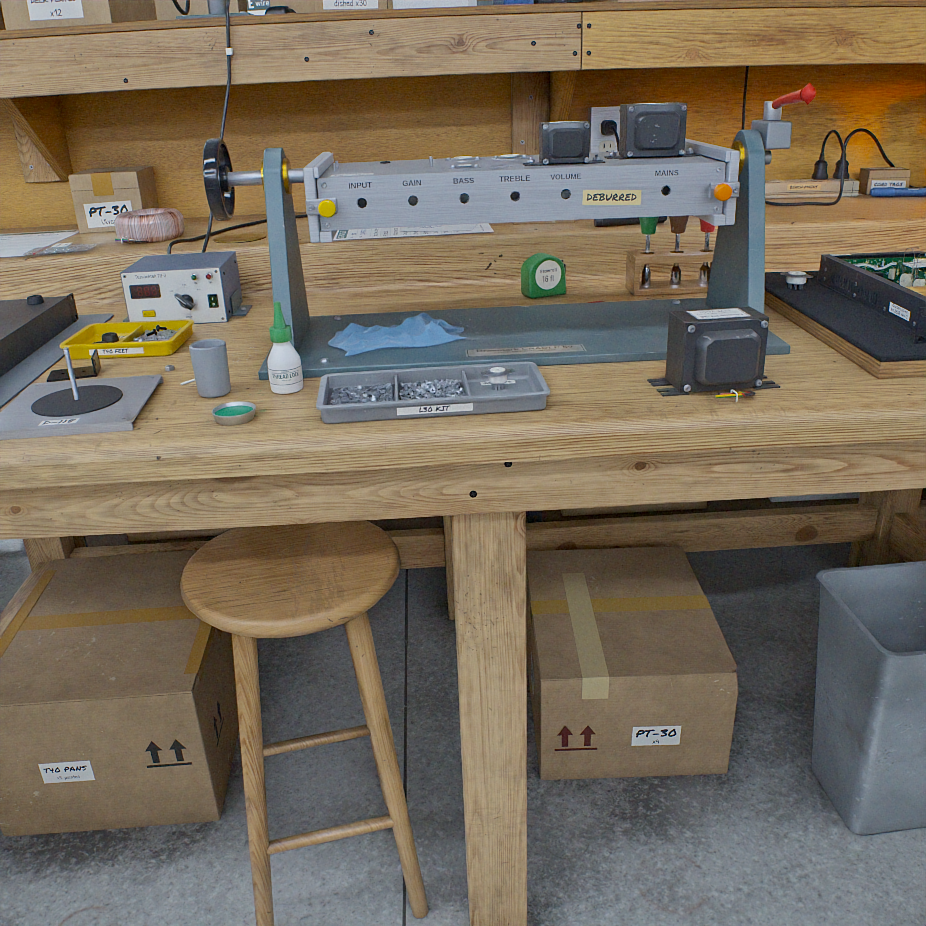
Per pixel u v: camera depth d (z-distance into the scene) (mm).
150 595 1738
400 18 1374
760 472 985
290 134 1730
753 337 922
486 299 1392
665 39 1405
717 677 1553
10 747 1474
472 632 1102
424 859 1487
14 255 1455
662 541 2112
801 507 2131
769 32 1408
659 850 1485
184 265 1308
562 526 2089
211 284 1296
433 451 894
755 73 1726
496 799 1222
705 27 1400
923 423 910
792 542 2133
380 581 1158
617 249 1471
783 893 1393
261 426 916
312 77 1402
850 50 1425
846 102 1757
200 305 1308
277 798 1627
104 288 1452
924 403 912
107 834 1556
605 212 1028
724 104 1748
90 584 1784
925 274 1173
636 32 1399
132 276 1285
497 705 1152
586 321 1205
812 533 2126
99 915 1399
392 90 1707
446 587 2284
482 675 1130
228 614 1098
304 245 1443
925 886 1389
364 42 1385
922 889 1384
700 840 1501
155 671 1510
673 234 1465
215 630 1662
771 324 1205
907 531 2028
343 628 2130
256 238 1489
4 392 1045
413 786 1645
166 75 1388
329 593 1139
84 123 1699
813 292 1255
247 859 1498
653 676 1548
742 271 1112
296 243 1150
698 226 1467
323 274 1462
